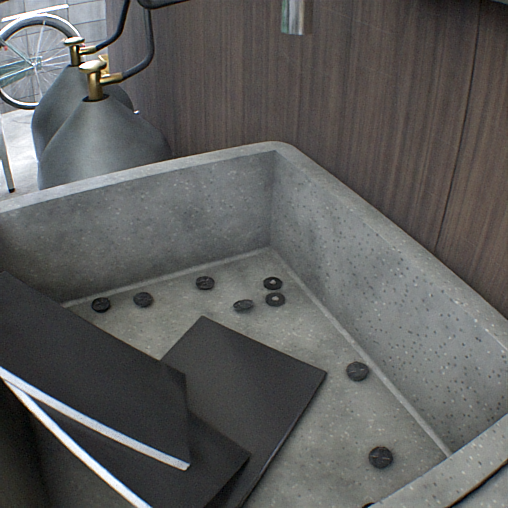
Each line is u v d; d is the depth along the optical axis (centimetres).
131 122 96.2
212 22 82.9
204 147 103.6
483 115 36.4
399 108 46.3
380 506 24.5
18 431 38.3
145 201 60.3
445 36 37.4
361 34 47.9
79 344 42.5
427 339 44.8
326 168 62.2
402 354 49.2
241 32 73.6
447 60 38.2
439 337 43.0
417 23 39.9
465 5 33.8
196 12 88.7
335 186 56.7
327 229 57.8
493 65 33.6
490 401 37.4
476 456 26.8
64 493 39.5
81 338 43.9
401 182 49.3
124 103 127.7
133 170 59.6
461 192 41.5
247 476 41.9
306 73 60.2
